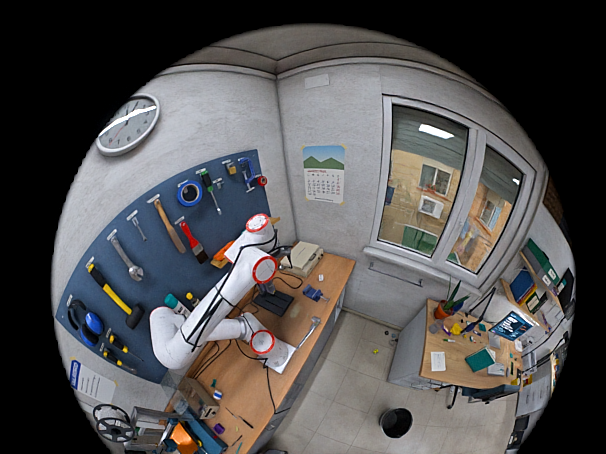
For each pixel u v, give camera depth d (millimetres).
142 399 271
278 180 887
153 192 259
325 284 1088
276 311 937
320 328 869
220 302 311
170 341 260
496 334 592
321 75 241
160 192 288
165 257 416
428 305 1039
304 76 261
